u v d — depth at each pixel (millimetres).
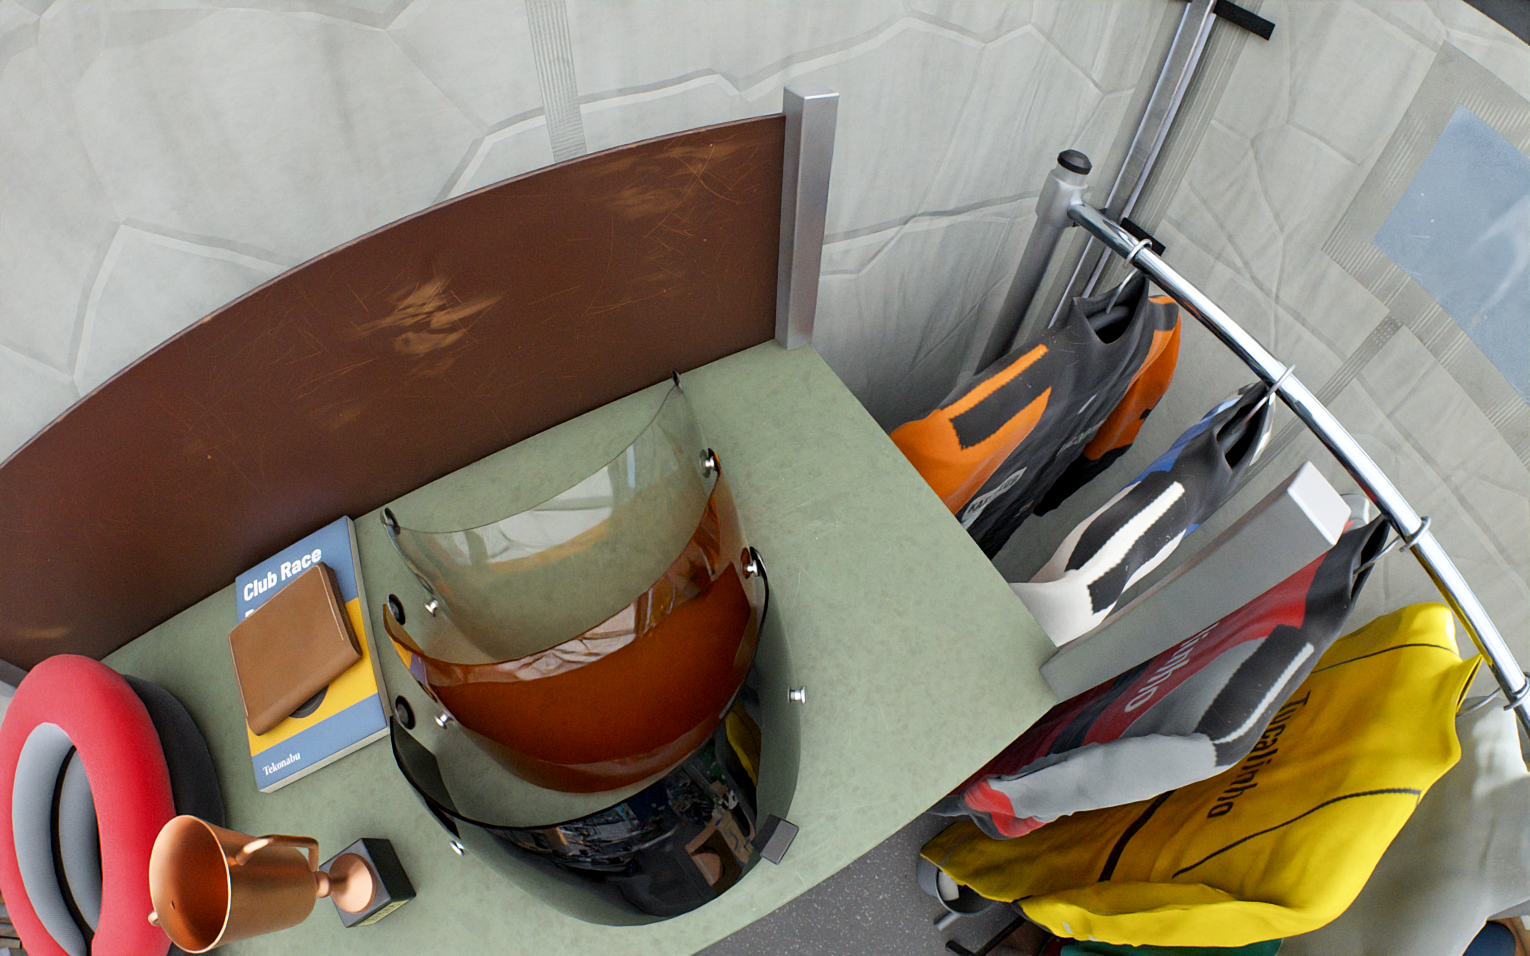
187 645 301
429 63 249
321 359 286
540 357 398
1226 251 651
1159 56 558
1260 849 360
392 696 315
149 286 215
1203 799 538
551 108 315
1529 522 341
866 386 849
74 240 158
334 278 258
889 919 1445
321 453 331
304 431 310
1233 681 363
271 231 253
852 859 288
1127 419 841
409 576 367
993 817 702
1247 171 566
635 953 246
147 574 274
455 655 338
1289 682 335
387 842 256
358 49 217
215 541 308
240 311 228
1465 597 257
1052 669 345
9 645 183
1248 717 330
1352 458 336
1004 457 584
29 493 166
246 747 270
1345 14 341
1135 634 264
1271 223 571
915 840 1597
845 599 385
